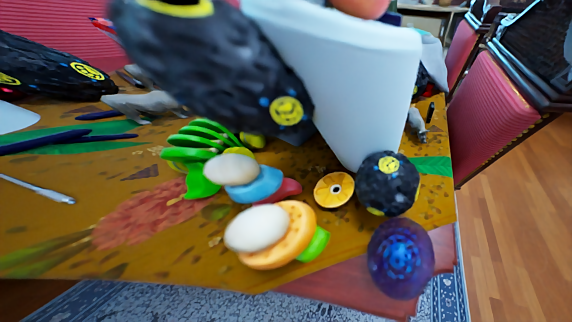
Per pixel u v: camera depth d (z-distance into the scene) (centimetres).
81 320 73.0
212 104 11.4
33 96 40.8
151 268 20.9
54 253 22.3
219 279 20.2
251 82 11.4
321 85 14.0
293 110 14.4
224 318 70.7
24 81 36.0
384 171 18.5
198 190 25.4
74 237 23.3
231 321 70.1
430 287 79.0
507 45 41.8
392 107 18.2
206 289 76.4
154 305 74.0
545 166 138.9
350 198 26.8
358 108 16.2
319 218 25.3
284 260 15.8
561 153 151.1
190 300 74.4
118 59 56.3
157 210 25.5
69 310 74.9
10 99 39.4
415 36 14.8
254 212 13.9
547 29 30.7
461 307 75.1
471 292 79.2
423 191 29.6
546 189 122.8
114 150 32.6
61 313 74.6
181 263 21.2
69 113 38.2
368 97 15.4
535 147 155.3
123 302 75.1
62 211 25.4
